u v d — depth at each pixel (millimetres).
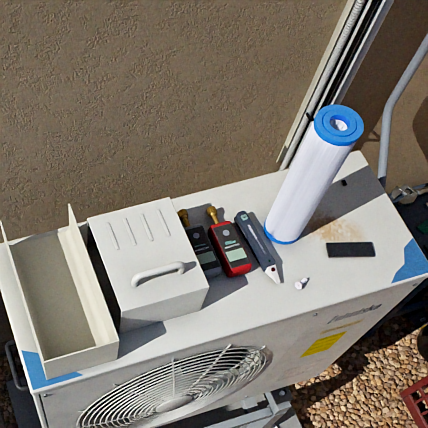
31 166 1151
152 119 1139
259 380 1325
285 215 937
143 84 1048
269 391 1474
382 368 1977
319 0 1001
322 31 1070
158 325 940
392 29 1123
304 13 1017
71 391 960
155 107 1111
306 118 1249
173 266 853
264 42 1049
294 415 1854
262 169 1423
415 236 1629
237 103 1175
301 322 1018
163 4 910
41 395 929
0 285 963
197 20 958
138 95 1069
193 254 895
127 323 903
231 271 955
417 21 1125
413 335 2022
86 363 886
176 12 931
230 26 991
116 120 1110
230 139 1275
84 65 968
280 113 1248
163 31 957
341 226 1020
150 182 1325
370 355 1994
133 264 886
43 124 1059
